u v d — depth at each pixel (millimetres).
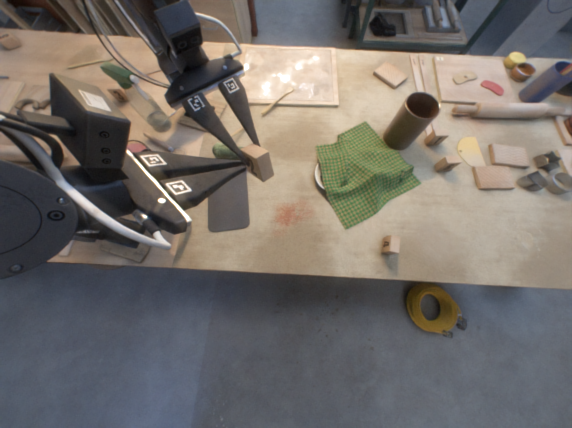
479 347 1168
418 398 1087
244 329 1176
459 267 545
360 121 697
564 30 2076
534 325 1211
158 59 497
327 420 1051
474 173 633
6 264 85
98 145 121
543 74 674
